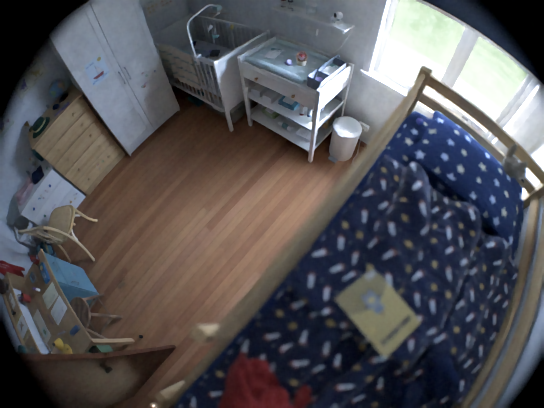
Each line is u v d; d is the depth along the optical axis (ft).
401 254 2.717
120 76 6.424
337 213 3.337
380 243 2.763
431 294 2.503
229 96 7.991
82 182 7.979
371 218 2.978
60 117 5.607
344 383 2.259
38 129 5.276
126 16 4.968
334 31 5.819
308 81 6.090
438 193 3.215
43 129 5.385
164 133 9.540
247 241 7.860
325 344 2.490
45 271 4.986
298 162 8.842
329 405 2.180
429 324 2.348
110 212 8.312
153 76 7.580
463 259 2.600
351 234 2.908
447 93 3.357
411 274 2.701
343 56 6.414
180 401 2.429
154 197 8.477
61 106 5.747
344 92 7.386
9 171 5.493
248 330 2.772
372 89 6.762
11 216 6.318
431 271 2.608
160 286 7.357
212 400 2.355
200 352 6.642
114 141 8.346
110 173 8.950
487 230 3.113
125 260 7.654
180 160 9.004
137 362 4.776
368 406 2.295
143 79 7.313
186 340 6.766
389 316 2.436
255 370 2.395
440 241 2.730
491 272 2.584
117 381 4.335
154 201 8.420
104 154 8.263
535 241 2.768
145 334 6.784
